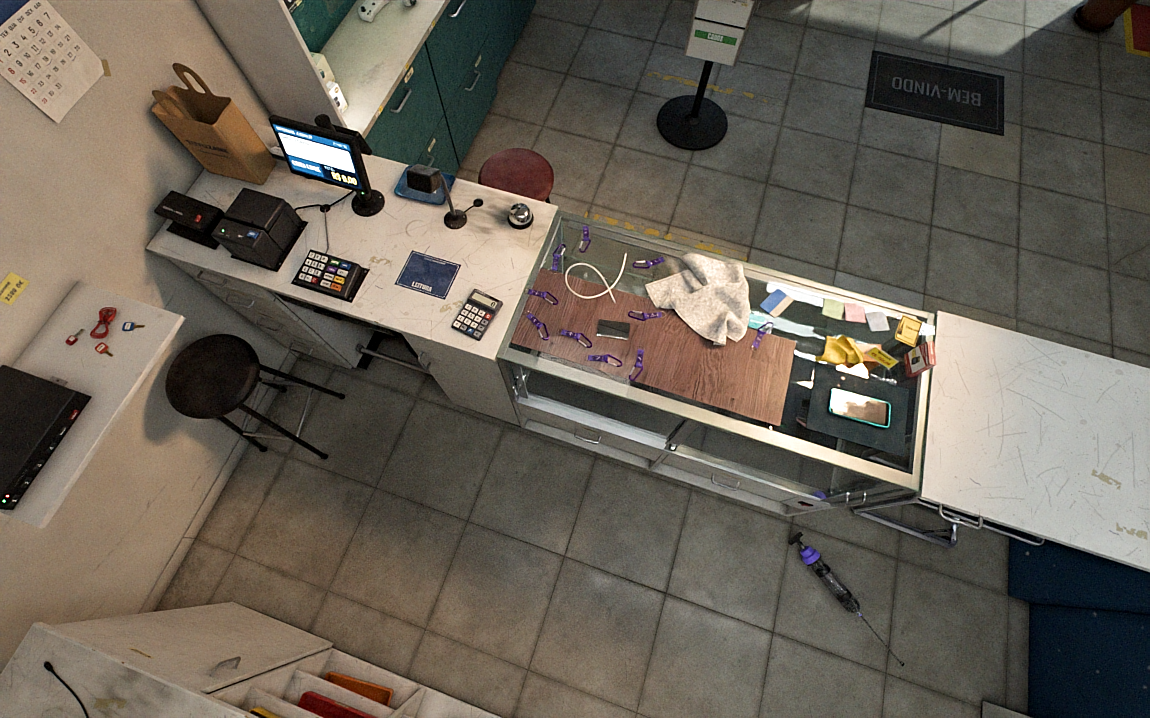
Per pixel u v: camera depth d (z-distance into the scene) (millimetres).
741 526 2194
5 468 1206
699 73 3152
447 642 2044
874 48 3218
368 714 1630
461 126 2656
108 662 1236
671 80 3133
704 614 2073
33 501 1227
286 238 1576
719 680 1989
